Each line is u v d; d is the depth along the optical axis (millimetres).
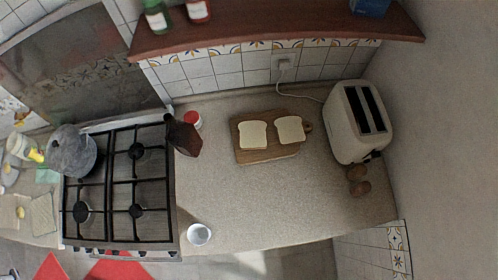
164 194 762
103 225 709
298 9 448
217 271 1416
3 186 728
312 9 450
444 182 476
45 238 652
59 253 1380
